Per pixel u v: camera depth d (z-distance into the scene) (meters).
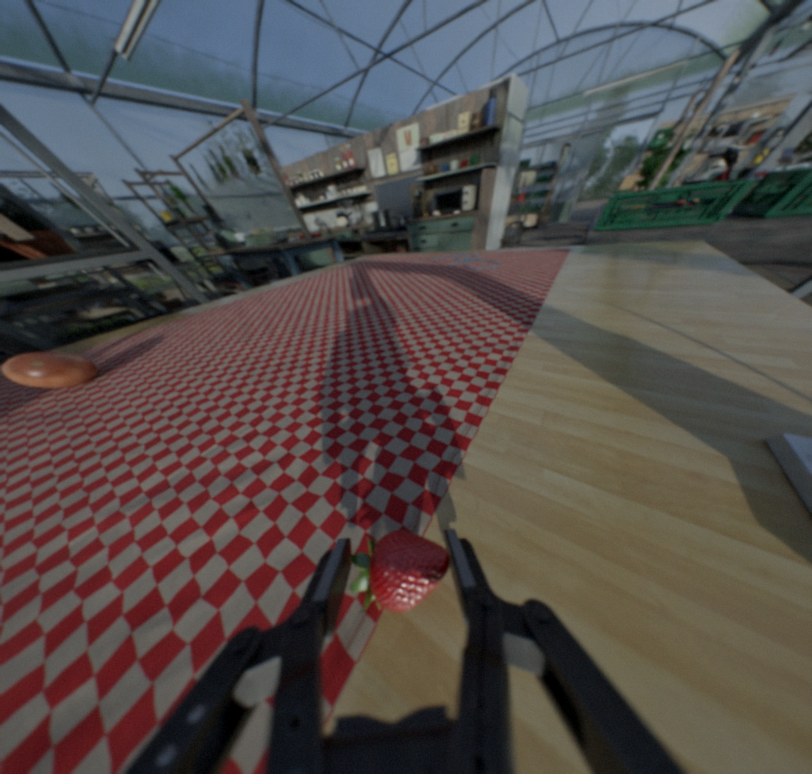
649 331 0.282
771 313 0.282
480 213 2.484
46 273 0.545
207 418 0.246
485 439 0.183
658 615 0.099
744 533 0.118
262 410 0.246
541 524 0.132
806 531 0.116
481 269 0.635
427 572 0.098
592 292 0.405
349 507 0.152
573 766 0.076
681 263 0.475
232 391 0.284
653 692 0.085
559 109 4.857
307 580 0.123
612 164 12.260
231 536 0.146
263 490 0.170
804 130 1.513
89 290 1.367
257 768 0.082
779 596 0.100
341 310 0.491
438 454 0.177
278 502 0.161
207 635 0.111
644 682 0.087
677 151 3.133
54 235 0.657
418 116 2.327
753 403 0.180
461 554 0.105
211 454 0.204
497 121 2.101
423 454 0.178
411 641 0.102
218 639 0.109
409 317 0.411
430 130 2.369
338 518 0.147
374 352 0.321
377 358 0.307
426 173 2.572
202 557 0.138
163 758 0.051
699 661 0.089
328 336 0.386
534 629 0.072
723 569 0.108
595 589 0.108
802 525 0.118
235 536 0.146
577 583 0.110
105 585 0.133
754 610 0.097
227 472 0.186
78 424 0.266
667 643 0.093
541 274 0.528
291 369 0.311
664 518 0.127
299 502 0.159
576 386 0.220
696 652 0.091
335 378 0.280
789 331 0.249
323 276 0.834
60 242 0.670
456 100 2.117
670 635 0.095
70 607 0.126
